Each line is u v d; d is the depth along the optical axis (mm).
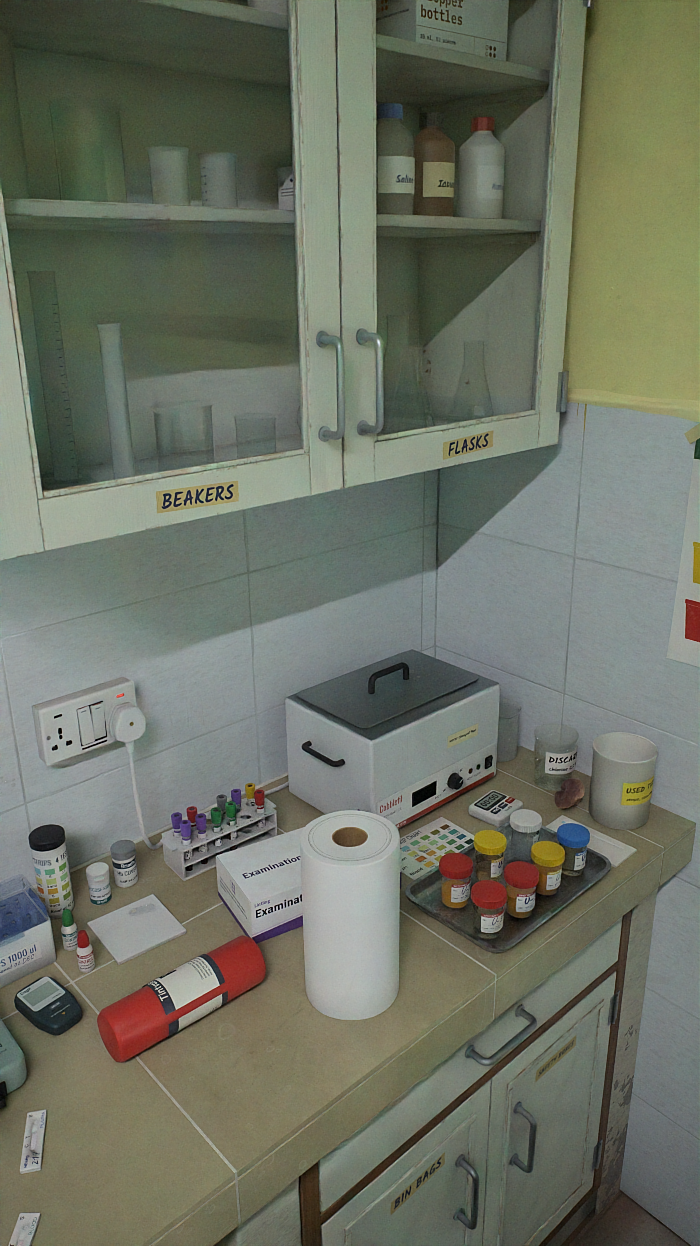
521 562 1618
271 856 1293
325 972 1081
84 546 1264
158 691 1410
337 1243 1167
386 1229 1242
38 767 1303
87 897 1320
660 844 1425
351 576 1628
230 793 1565
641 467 1398
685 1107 1647
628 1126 1766
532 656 1653
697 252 1265
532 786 1590
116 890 1335
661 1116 1696
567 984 1426
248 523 1444
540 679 1653
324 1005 1100
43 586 1238
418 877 1353
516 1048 1366
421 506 1704
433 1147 1272
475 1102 1321
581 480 1484
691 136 1230
